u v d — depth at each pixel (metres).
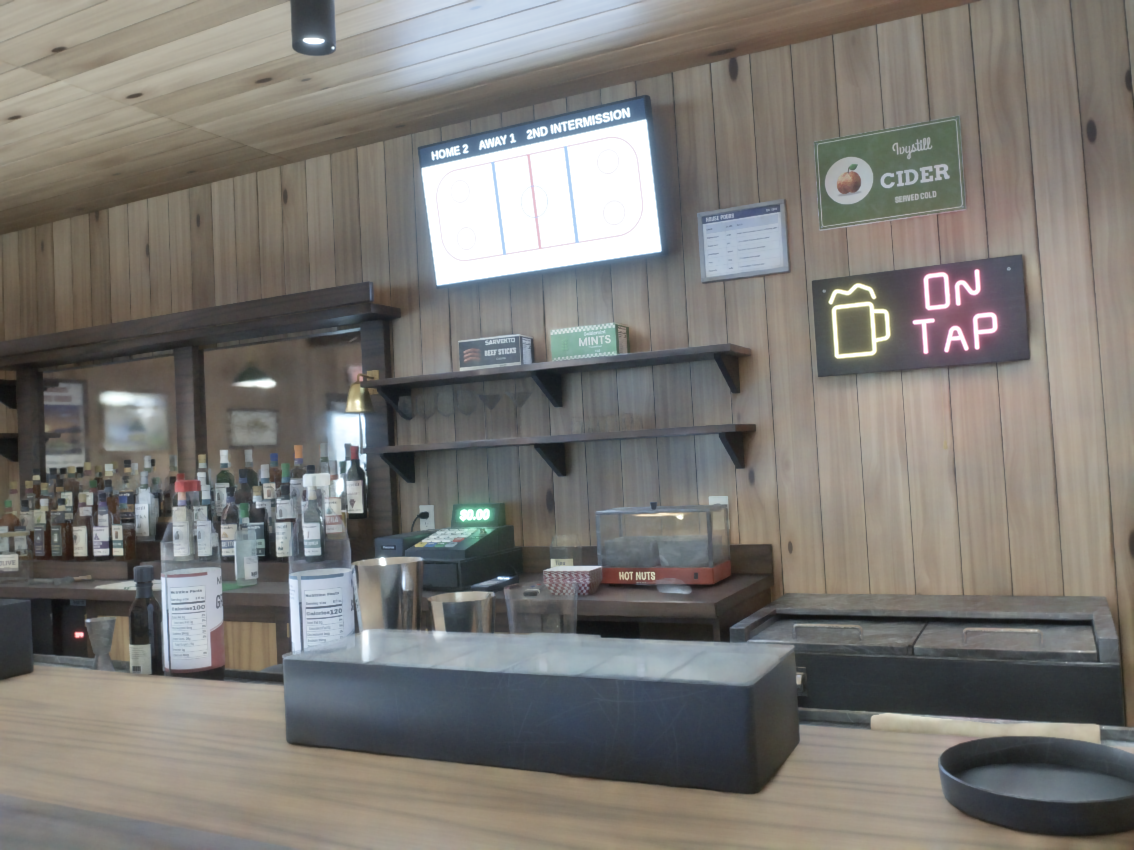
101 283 4.829
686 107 3.457
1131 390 2.827
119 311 4.767
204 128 3.778
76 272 4.914
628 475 3.539
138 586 1.419
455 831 0.717
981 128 3.020
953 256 3.053
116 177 4.327
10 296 5.155
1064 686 2.323
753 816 0.715
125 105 3.495
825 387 3.227
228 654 3.605
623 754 0.807
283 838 0.719
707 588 3.024
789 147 3.290
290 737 0.968
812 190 3.254
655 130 3.509
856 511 3.177
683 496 3.444
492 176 3.627
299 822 0.751
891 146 3.129
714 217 3.391
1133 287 2.828
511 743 0.855
